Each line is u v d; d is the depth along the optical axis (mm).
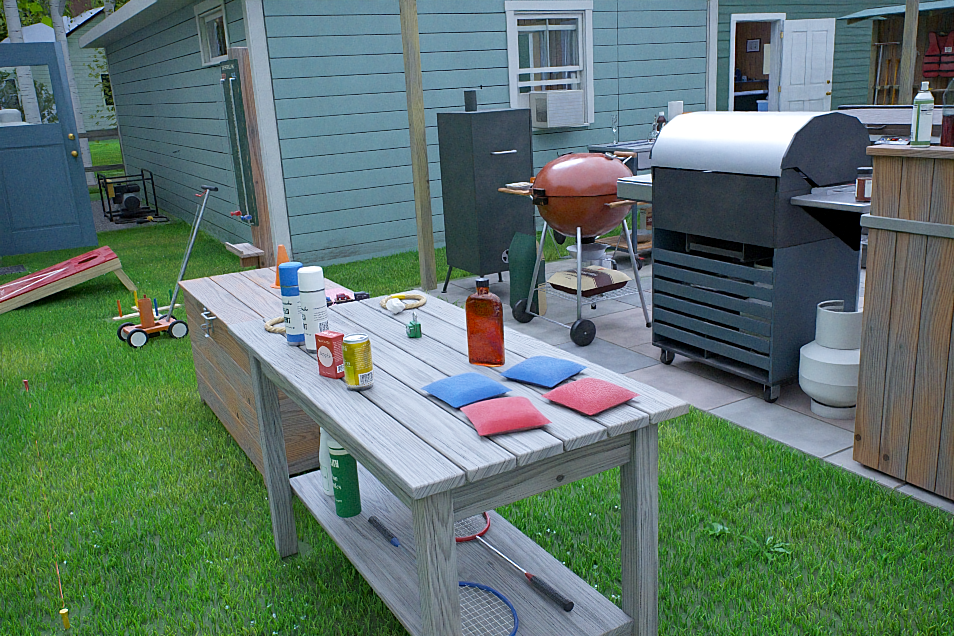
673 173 3836
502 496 1628
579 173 4467
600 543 2600
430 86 7121
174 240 8573
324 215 6883
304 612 2347
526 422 1633
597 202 4466
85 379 4466
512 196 5454
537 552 2170
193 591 2489
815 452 3165
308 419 3134
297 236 6805
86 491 3189
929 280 2660
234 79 4244
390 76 6922
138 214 10908
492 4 7254
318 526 2797
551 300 5535
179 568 2632
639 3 8035
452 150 5470
